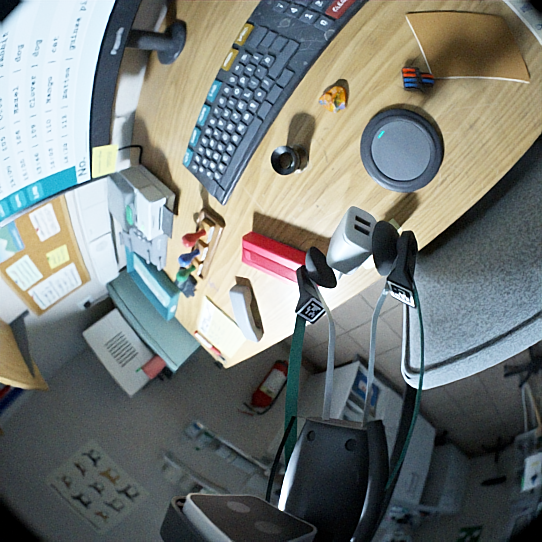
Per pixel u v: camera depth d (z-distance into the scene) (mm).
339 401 1109
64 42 66
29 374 311
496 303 111
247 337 513
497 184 175
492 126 119
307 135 246
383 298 125
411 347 184
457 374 122
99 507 370
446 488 822
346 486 62
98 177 292
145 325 782
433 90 140
